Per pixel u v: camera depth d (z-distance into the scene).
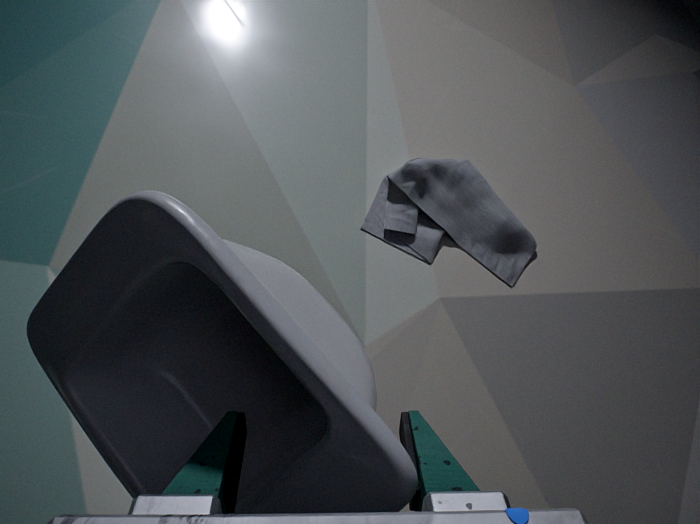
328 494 0.126
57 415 0.371
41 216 0.427
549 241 0.561
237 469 0.135
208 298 0.173
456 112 0.605
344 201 0.512
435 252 0.512
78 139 0.464
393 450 0.120
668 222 0.624
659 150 0.677
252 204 0.484
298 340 0.127
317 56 0.583
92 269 0.149
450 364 0.470
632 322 0.546
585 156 0.633
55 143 0.457
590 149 0.641
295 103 0.547
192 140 0.495
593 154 0.638
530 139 0.619
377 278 0.487
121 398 0.170
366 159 0.541
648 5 0.823
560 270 0.549
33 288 0.402
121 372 0.176
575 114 0.661
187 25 0.552
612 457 0.474
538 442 0.461
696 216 0.643
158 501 0.115
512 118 0.626
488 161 0.586
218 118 0.513
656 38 0.788
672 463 0.488
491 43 0.675
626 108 0.695
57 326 0.159
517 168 0.593
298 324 0.135
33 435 0.362
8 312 0.390
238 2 0.586
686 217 0.637
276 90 0.547
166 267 0.142
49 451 0.360
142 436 0.164
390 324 0.471
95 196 0.447
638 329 0.544
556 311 0.525
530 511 0.095
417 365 0.461
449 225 0.522
